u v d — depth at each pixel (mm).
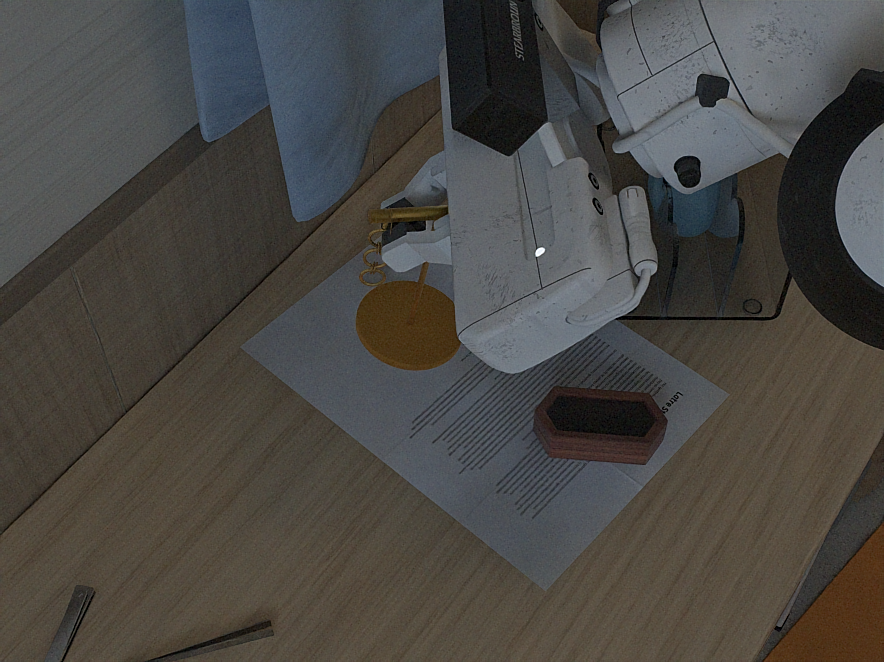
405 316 680
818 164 423
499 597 798
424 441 872
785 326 934
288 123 712
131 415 888
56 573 811
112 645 779
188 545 823
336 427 880
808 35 489
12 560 817
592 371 909
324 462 862
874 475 1671
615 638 779
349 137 767
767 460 860
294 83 696
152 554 819
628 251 523
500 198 561
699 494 844
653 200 948
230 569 812
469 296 541
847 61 488
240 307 950
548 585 802
